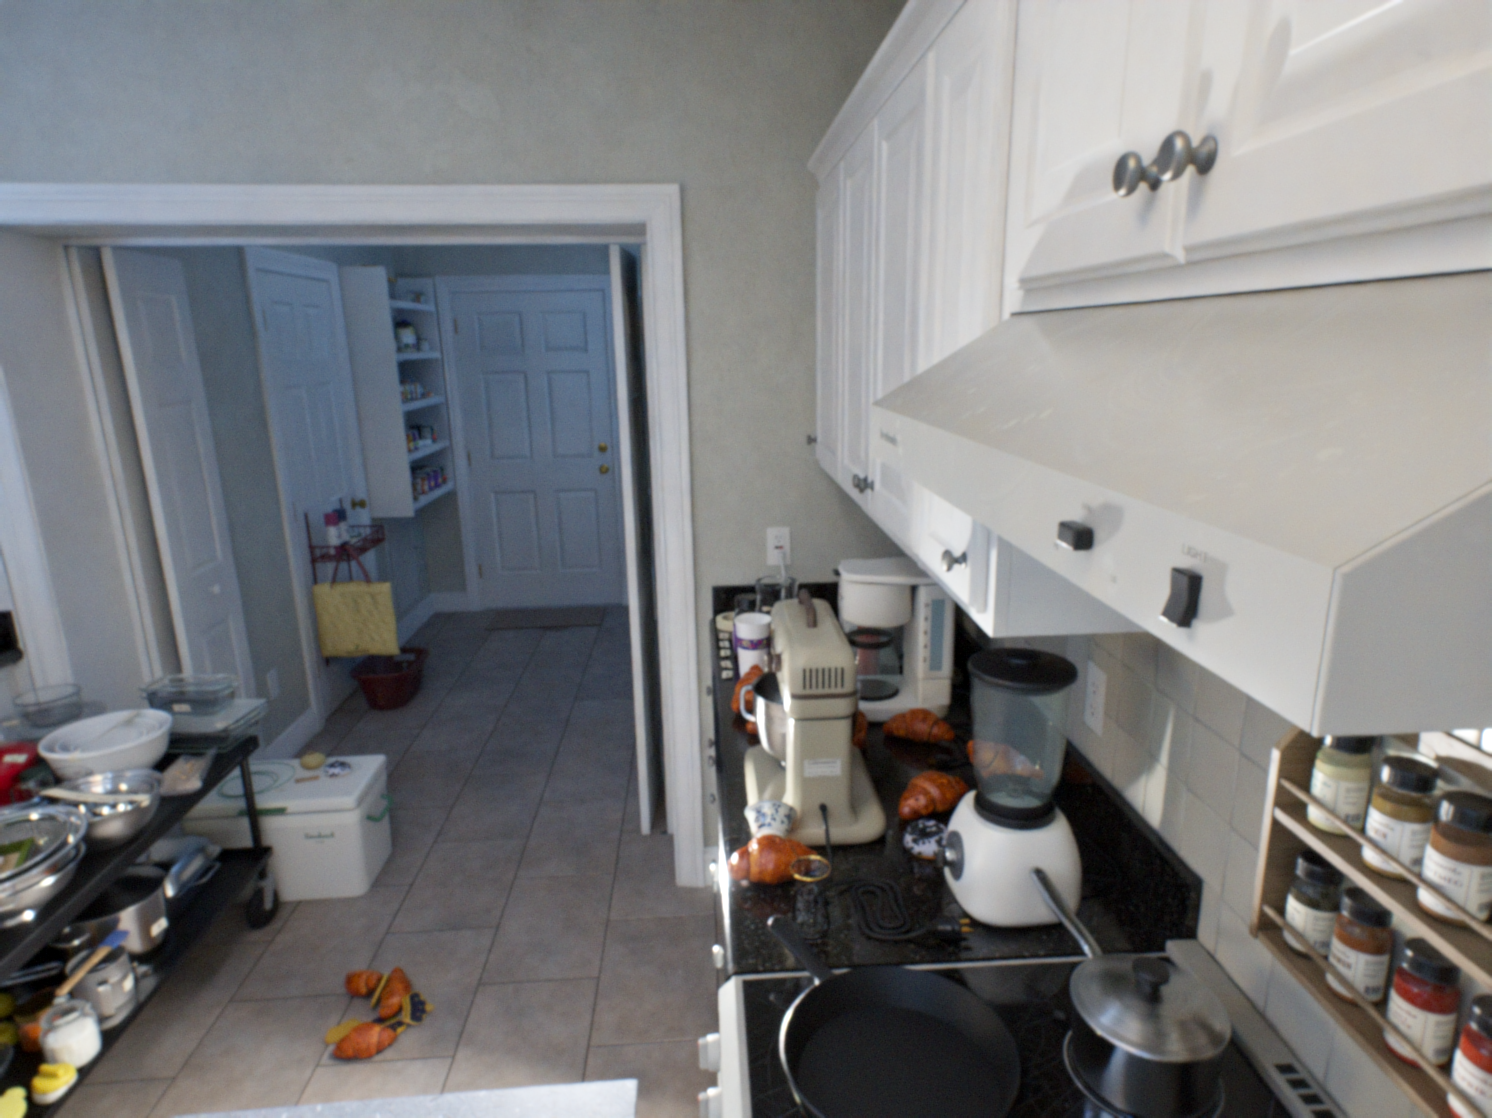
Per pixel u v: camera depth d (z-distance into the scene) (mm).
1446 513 272
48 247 2595
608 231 2595
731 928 1275
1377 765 879
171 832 3074
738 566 2670
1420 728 290
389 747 3966
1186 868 1227
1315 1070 989
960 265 1107
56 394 2601
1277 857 960
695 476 2594
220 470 3405
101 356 2705
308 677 4072
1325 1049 972
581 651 5147
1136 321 670
